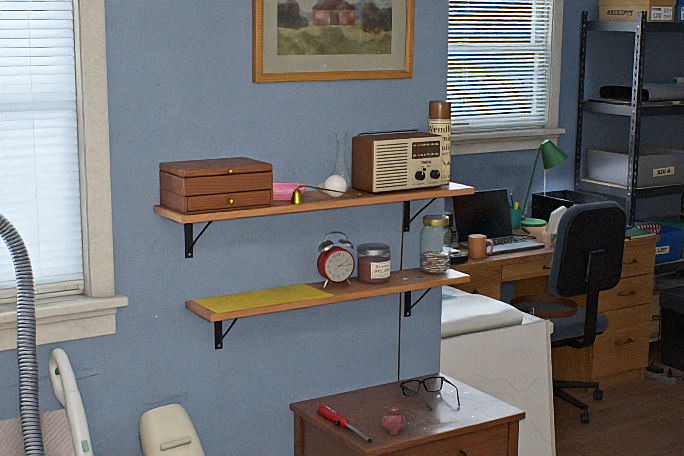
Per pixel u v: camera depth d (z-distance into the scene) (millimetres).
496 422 2885
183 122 2698
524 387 3658
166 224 2721
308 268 2970
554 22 5480
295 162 2890
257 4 2721
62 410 2364
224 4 2702
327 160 2943
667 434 4659
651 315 5696
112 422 2734
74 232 2615
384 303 3131
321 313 3019
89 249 2621
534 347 3675
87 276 2640
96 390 2696
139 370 2750
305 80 2838
